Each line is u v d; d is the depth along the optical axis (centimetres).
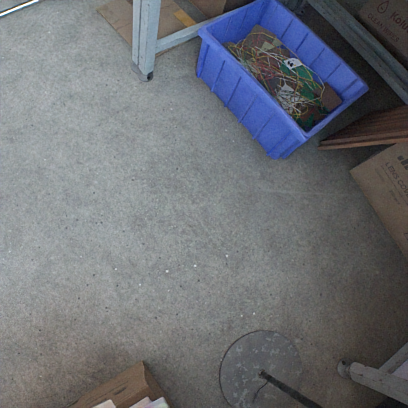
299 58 105.0
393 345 83.7
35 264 92.3
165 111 109.3
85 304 88.8
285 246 94.4
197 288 90.5
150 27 88.6
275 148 97.1
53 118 108.2
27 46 118.9
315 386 80.4
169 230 96.0
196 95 111.6
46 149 104.4
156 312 88.2
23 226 96.0
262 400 79.0
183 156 103.9
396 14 99.9
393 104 112.8
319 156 104.5
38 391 80.3
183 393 80.6
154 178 101.4
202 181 101.2
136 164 102.9
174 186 100.6
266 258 93.2
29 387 80.6
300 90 100.0
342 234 95.5
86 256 93.3
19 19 123.9
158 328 86.7
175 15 123.3
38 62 116.1
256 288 90.3
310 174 102.3
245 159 103.8
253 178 101.6
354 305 88.0
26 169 102.0
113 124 107.5
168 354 84.3
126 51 117.9
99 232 95.7
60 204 98.4
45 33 121.0
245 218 97.3
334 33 124.3
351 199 99.5
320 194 100.0
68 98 110.8
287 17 99.1
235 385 80.6
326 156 104.6
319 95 96.5
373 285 89.9
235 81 96.6
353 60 119.6
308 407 56.0
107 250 94.0
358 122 104.3
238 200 99.2
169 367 83.1
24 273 91.4
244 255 93.6
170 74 114.5
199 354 84.3
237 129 107.4
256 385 80.4
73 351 84.4
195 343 85.3
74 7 125.9
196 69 112.8
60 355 83.9
